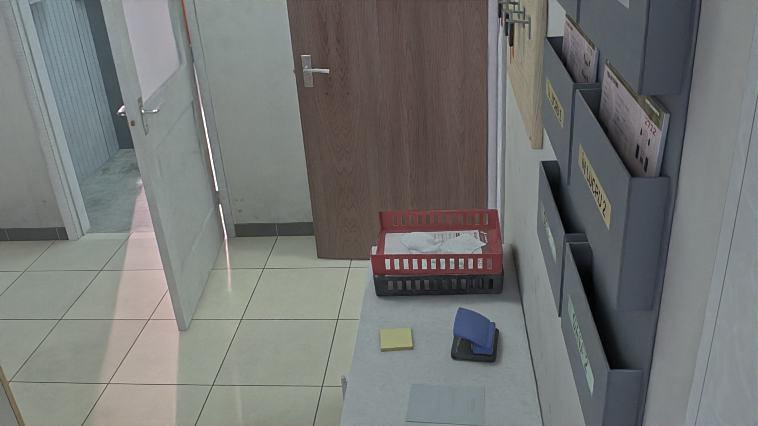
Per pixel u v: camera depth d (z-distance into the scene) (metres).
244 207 3.792
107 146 5.141
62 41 4.542
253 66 3.422
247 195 3.756
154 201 2.791
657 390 0.607
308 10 3.001
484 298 1.801
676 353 0.554
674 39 0.500
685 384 0.532
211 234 3.594
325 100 3.180
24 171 3.803
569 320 0.851
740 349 0.395
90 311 3.287
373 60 3.055
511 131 1.982
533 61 1.263
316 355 2.876
